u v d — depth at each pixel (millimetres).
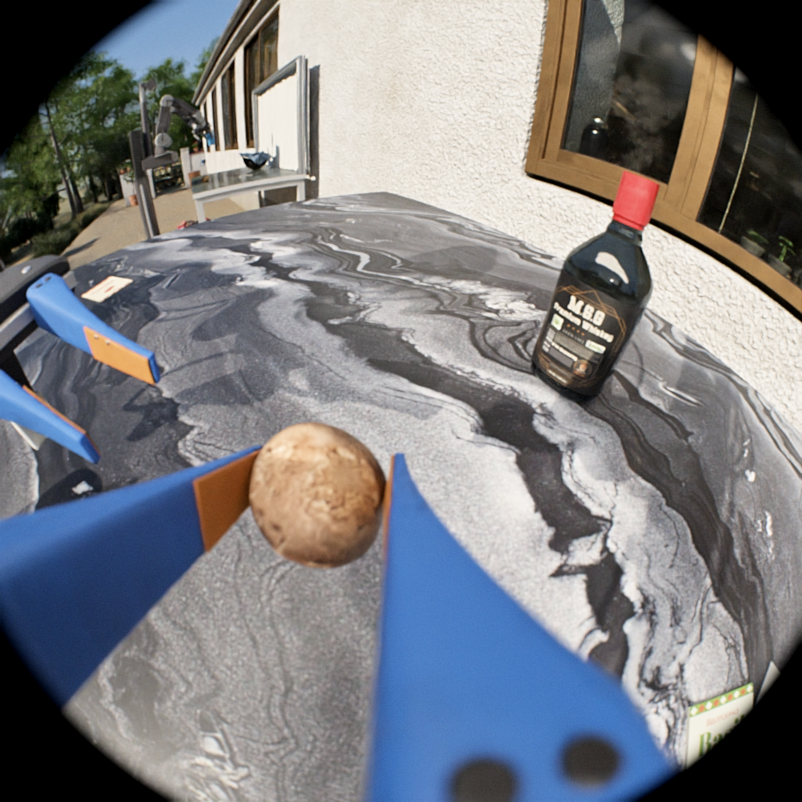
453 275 516
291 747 105
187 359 326
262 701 123
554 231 815
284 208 844
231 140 3598
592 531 214
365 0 792
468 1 546
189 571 172
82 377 292
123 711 90
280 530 81
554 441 277
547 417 298
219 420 269
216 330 369
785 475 243
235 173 2084
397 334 379
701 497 231
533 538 211
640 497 235
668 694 114
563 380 305
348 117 1320
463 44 674
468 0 543
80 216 6658
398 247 599
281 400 292
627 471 255
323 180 1788
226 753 93
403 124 1071
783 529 189
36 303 94
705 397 345
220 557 184
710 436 291
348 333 374
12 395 66
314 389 305
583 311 256
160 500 53
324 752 105
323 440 98
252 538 198
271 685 131
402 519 53
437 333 386
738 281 450
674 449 275
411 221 753
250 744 101
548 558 200
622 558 196
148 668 118
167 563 52
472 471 251
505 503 232
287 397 295
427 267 532
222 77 3088
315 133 1635
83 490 194
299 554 81
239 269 505
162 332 364
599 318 248
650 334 451
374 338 370
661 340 442
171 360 324
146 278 495
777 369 422
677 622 152
